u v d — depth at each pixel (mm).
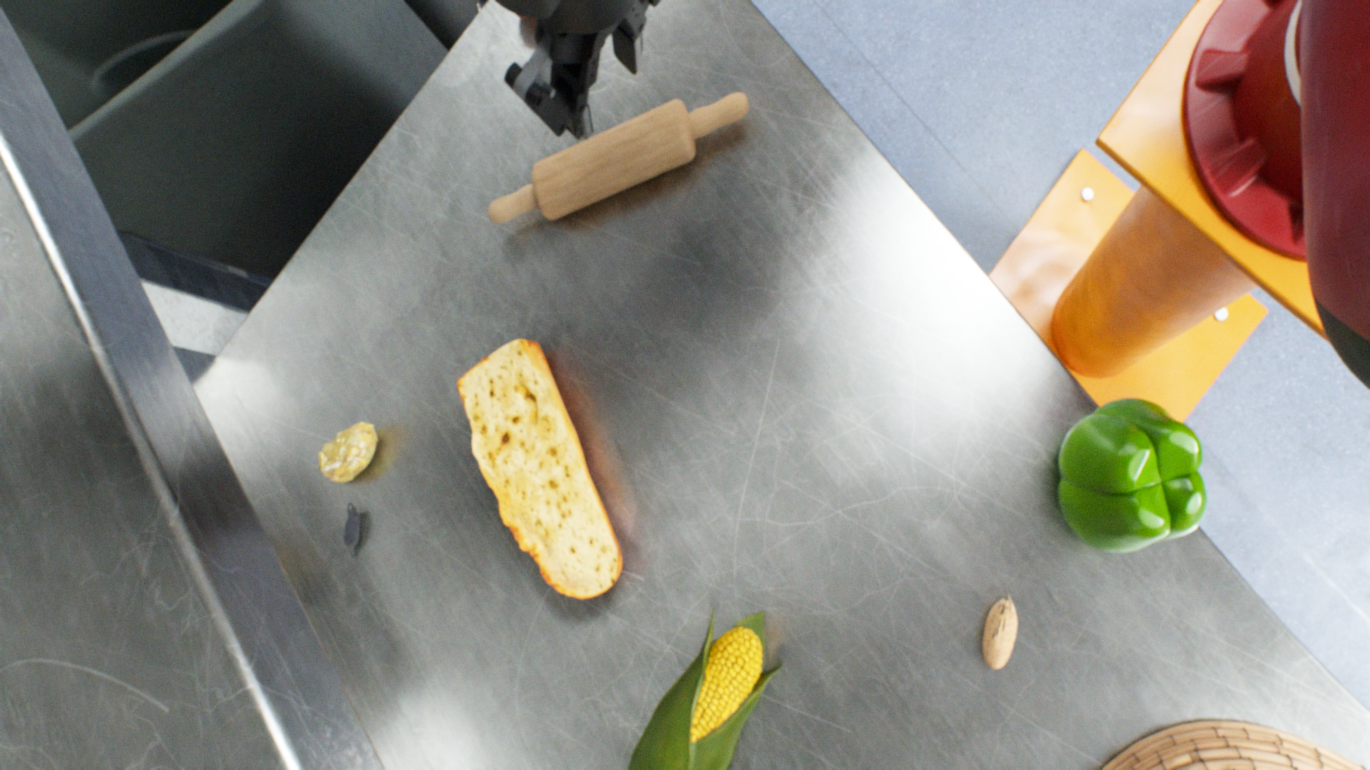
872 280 636
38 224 268
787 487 639
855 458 626
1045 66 1466
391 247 773
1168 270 857
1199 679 544
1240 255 634
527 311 723
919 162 1515
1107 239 1042
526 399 681
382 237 777
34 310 263
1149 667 553
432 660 716
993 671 582
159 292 844
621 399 688
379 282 773
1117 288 1012
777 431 646
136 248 851
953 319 615
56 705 243
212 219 1232
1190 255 797
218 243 1297
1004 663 570
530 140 740
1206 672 543
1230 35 643
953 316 615
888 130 1539
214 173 1126
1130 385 1362
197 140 1056
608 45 726
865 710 605
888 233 636
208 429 274
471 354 736
